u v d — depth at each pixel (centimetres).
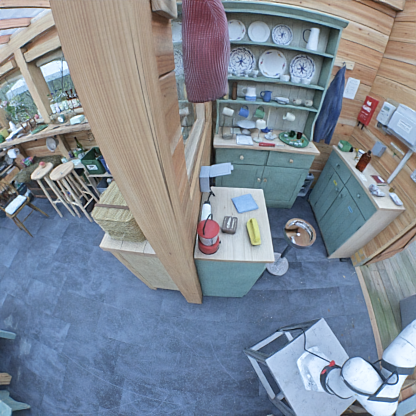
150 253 81.8
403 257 155.0
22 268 153.0
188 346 118.7
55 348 103.5
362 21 80.0
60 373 89.8
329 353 60.4
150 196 38.6
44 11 76.6
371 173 127.0
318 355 56.6
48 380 82.6
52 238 186.1
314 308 133.8
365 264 152.3
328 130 154.7
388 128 105.3
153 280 125.6
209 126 143.5
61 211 218.7
